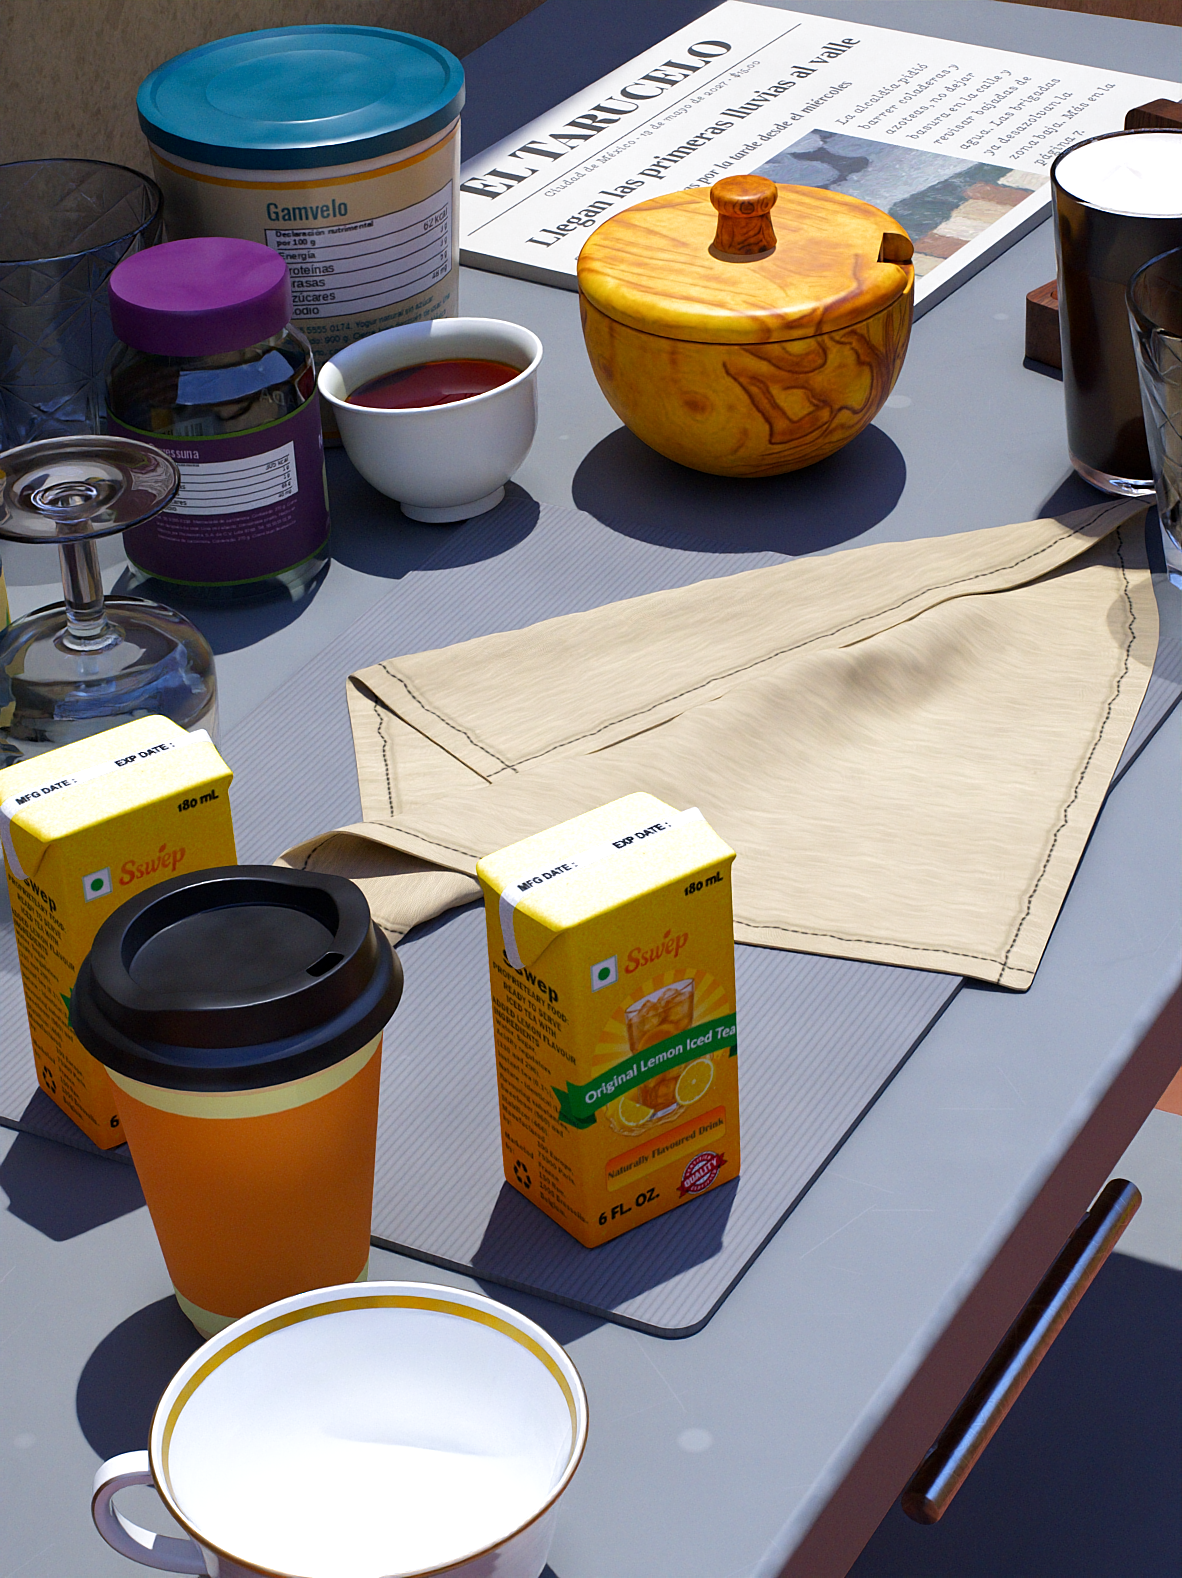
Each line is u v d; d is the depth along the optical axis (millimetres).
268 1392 870
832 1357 928
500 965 946
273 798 1158
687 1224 970
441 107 1316
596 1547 875
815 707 1165
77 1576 875
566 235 1503
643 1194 964
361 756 1174
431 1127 1011
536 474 1342
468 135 1616
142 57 1545
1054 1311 1070
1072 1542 1679
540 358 1290
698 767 1144
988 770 1149
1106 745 1158
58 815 960
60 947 979
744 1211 974
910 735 1168
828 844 1118
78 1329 951
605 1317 944
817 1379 921
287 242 1314
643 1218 968
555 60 1687
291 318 1333
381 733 1185
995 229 1488
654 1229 969
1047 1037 1037
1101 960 1067
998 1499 1705
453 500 1296
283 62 1363
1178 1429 1739
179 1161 895
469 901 1100
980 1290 959
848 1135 1003
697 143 1578
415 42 1370
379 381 1327
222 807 980
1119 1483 1710
